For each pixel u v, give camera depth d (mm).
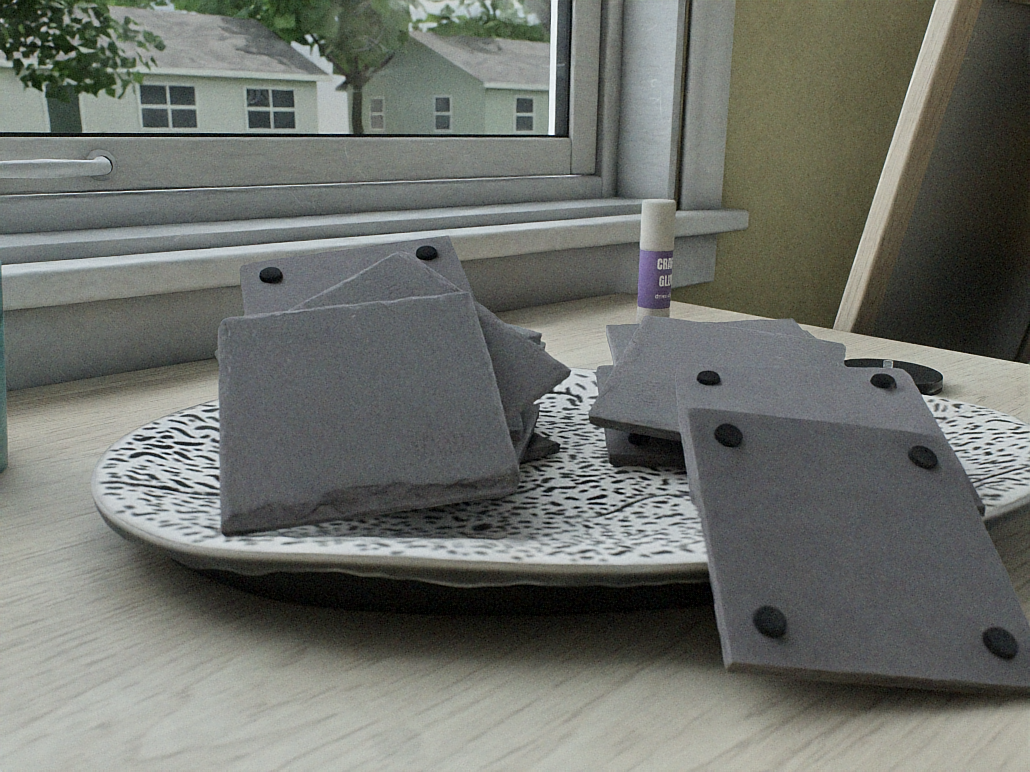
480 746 241
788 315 1170
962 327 955
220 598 315
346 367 344
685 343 438
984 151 814
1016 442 402
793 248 1146
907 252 793
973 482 363
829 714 256
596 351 668
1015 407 544
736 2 972
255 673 272
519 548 289
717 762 236
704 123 962
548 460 395
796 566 281
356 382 339
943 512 307
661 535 316
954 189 805
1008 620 279
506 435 327
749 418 324
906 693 266
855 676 259
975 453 401
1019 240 962
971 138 786
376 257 423
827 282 1218
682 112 950
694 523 331
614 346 461
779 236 1119
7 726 247
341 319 360
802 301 1186
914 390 384
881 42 1184
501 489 315
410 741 243
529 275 835
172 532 304
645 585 306
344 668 275
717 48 946
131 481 346
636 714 255
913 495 310
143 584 324
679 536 314
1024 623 279
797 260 1158
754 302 1112
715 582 273
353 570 280
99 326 590
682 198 970
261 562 284
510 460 320
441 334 358
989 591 286
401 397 336
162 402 534
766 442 317
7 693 261
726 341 439
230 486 307
